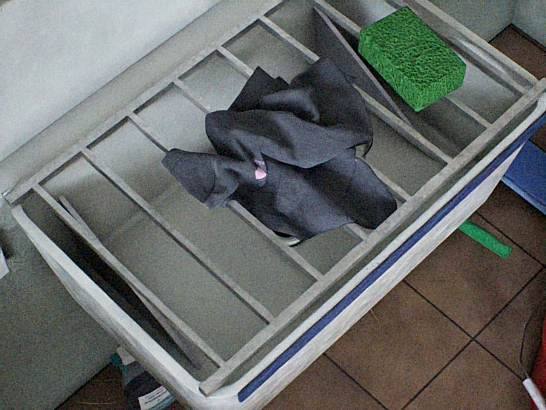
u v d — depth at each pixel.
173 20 1.317
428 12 1.370
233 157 1.223
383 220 1.219
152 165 1.380
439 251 1.987
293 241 1.394
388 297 1.938
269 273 1.371
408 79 1.239
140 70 1.312
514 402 1.834
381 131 1.486
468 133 1.440
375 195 1.228
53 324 1.628
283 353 1.120
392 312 1.923
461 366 1.869
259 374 1.108
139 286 1.144
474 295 1.941
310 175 1.240
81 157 1.271
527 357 1.878
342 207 1.201
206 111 1.267
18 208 1.210
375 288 1.263
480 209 2.035
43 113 1.241
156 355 1.119
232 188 1.193
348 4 1.466
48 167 1.221
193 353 1.314
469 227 1.940
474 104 1.401
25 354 1.622
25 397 1.713
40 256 1.475
